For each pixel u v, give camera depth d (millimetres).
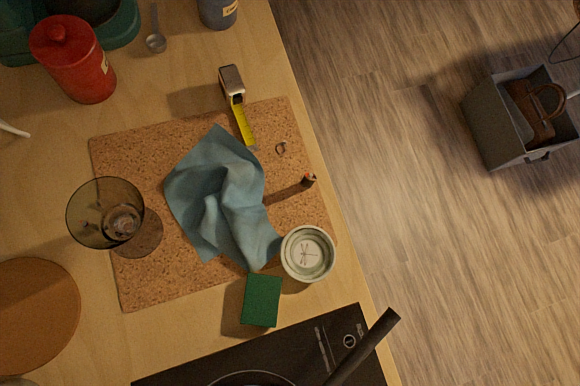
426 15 1892
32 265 609
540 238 1650
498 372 1470
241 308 646
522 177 1719
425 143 1696
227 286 652
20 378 567
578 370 1517
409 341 1455
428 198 1626
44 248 628
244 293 631
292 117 752
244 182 683
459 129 1741
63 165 668
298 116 757
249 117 740
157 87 732
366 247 1530
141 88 727
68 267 625
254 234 667
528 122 1570
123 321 615
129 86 724
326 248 680
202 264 654
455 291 1533
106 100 711
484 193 1670
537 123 1555
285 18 1770
